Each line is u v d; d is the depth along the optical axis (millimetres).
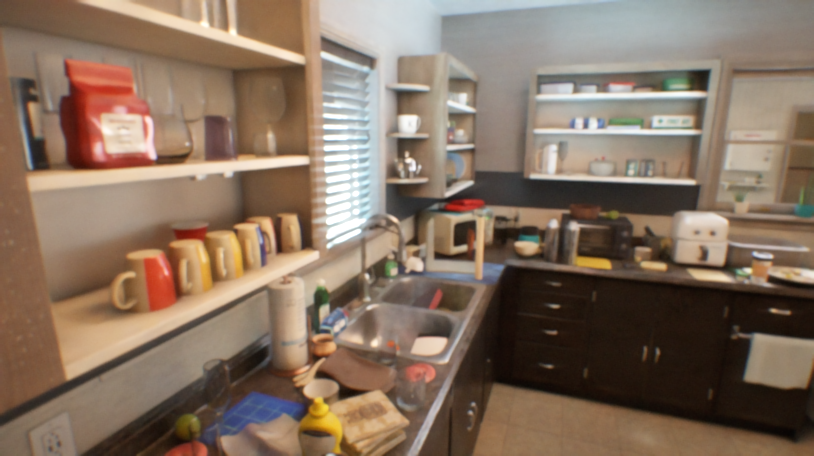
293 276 1536
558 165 3012
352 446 978
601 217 2800
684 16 2596
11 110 504
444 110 2328
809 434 2423
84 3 590
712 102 2404
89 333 687
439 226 2697
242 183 1276
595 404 2702
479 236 2230
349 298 1992
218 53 952
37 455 806
